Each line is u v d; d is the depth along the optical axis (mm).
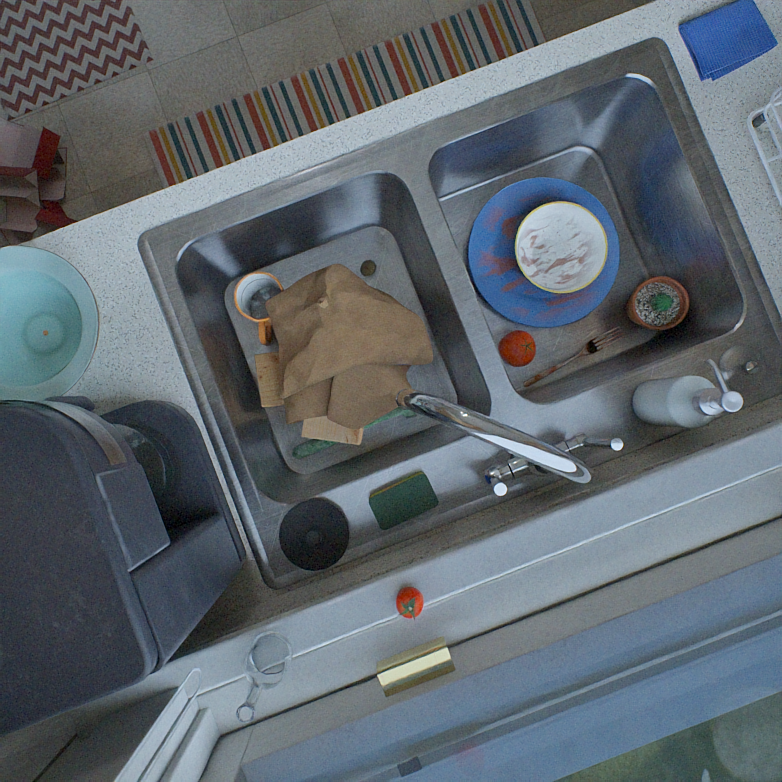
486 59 1743
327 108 1740
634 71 811
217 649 596
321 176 808
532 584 597
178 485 747
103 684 446
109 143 1745
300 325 835
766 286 797
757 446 601
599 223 923
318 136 812
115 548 459
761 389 794
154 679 595
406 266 992
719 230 802
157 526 546
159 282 802
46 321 796
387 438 985
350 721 529
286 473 951
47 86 1746
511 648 547
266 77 1750
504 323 992
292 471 978
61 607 449
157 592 498
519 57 815
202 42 1755
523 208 988
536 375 985
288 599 751
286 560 788
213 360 820
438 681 539
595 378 851
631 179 941
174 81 1751
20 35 1753
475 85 814
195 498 750
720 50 802
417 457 793
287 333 853
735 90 812
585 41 815
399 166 808
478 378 817
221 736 598
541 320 973
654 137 853
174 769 492
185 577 564
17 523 451
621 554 597
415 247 890
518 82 814
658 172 873
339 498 791
